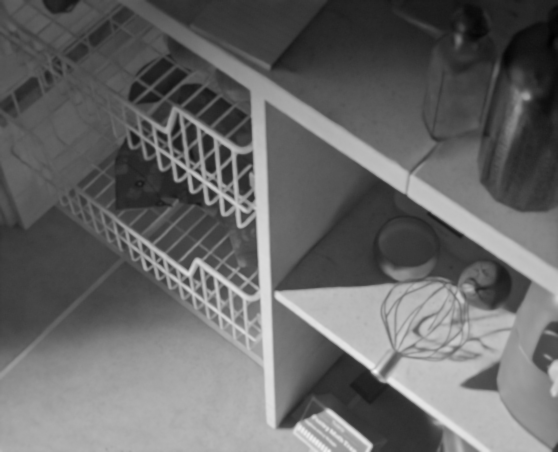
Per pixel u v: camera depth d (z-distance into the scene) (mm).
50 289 1957
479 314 1412
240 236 1739
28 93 1761
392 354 1327
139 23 1934
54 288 1958
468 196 962
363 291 1430
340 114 1008
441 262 1451
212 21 1056
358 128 999
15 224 2026
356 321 1408
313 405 1780
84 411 1840
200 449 1805
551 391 1141
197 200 1756
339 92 1020
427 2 1060
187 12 1071
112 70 1950
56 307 1939
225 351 1894
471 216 953
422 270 1407
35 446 1809
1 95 1706
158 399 1850
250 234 1744
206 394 1854
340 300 1423
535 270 941
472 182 969
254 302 1942
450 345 1390
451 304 1420
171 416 1835
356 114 1007
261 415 1835
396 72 1032
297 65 1037
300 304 1421
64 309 1937
